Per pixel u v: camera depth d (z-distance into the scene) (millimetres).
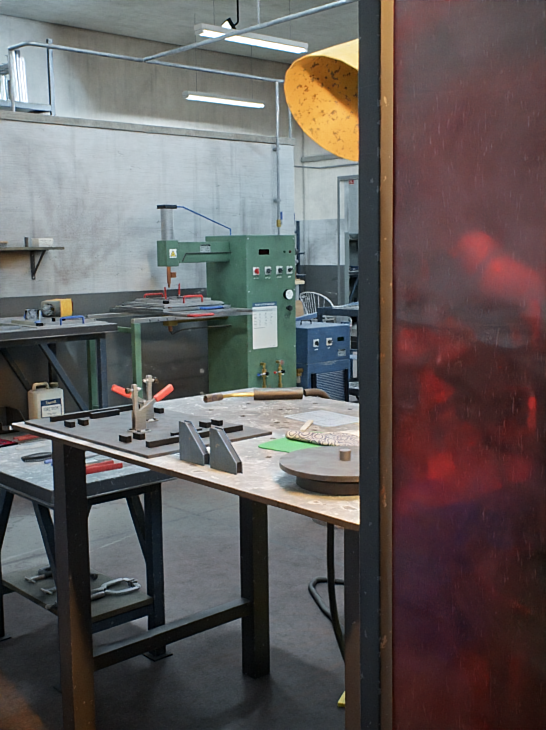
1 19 11062
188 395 6516
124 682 2718
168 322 5627
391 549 823
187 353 6479
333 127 2233
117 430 2121
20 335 4804
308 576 3563
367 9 763
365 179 782
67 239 5774
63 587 2291
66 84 11697
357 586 1517
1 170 5447
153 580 2838
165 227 5560
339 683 2691
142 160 6096
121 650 2402
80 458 2259
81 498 2271
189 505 4572
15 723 2498
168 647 2950
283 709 2546
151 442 1929
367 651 834
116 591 2862
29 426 2229
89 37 11861
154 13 11081
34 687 2699
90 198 5859
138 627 3109
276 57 13709
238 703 2582
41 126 5594
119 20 11397
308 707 2555
